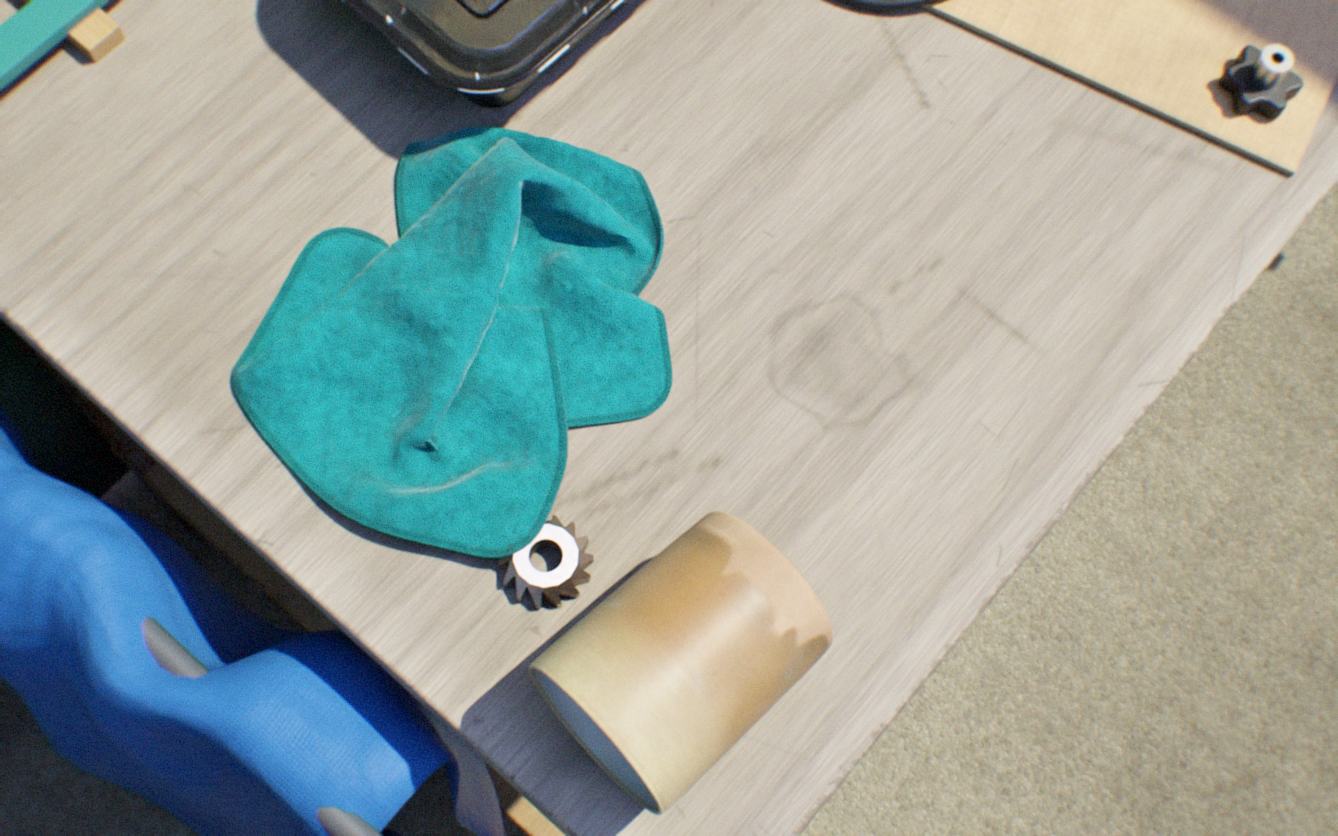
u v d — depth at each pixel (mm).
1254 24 841
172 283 770
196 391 752
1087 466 757
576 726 697
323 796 729
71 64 810
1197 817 1456
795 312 778
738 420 758
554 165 793
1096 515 1553
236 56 816
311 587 721
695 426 756
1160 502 1560
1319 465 1580
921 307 782
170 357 757
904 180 806
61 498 773
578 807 692
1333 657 1513
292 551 727
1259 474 1574
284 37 821
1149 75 828
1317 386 1610
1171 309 787
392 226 786
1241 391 1605
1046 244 797
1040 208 804
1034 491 751
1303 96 827
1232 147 818
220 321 765
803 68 827
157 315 764
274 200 788
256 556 1300
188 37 818
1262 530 1554
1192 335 783
